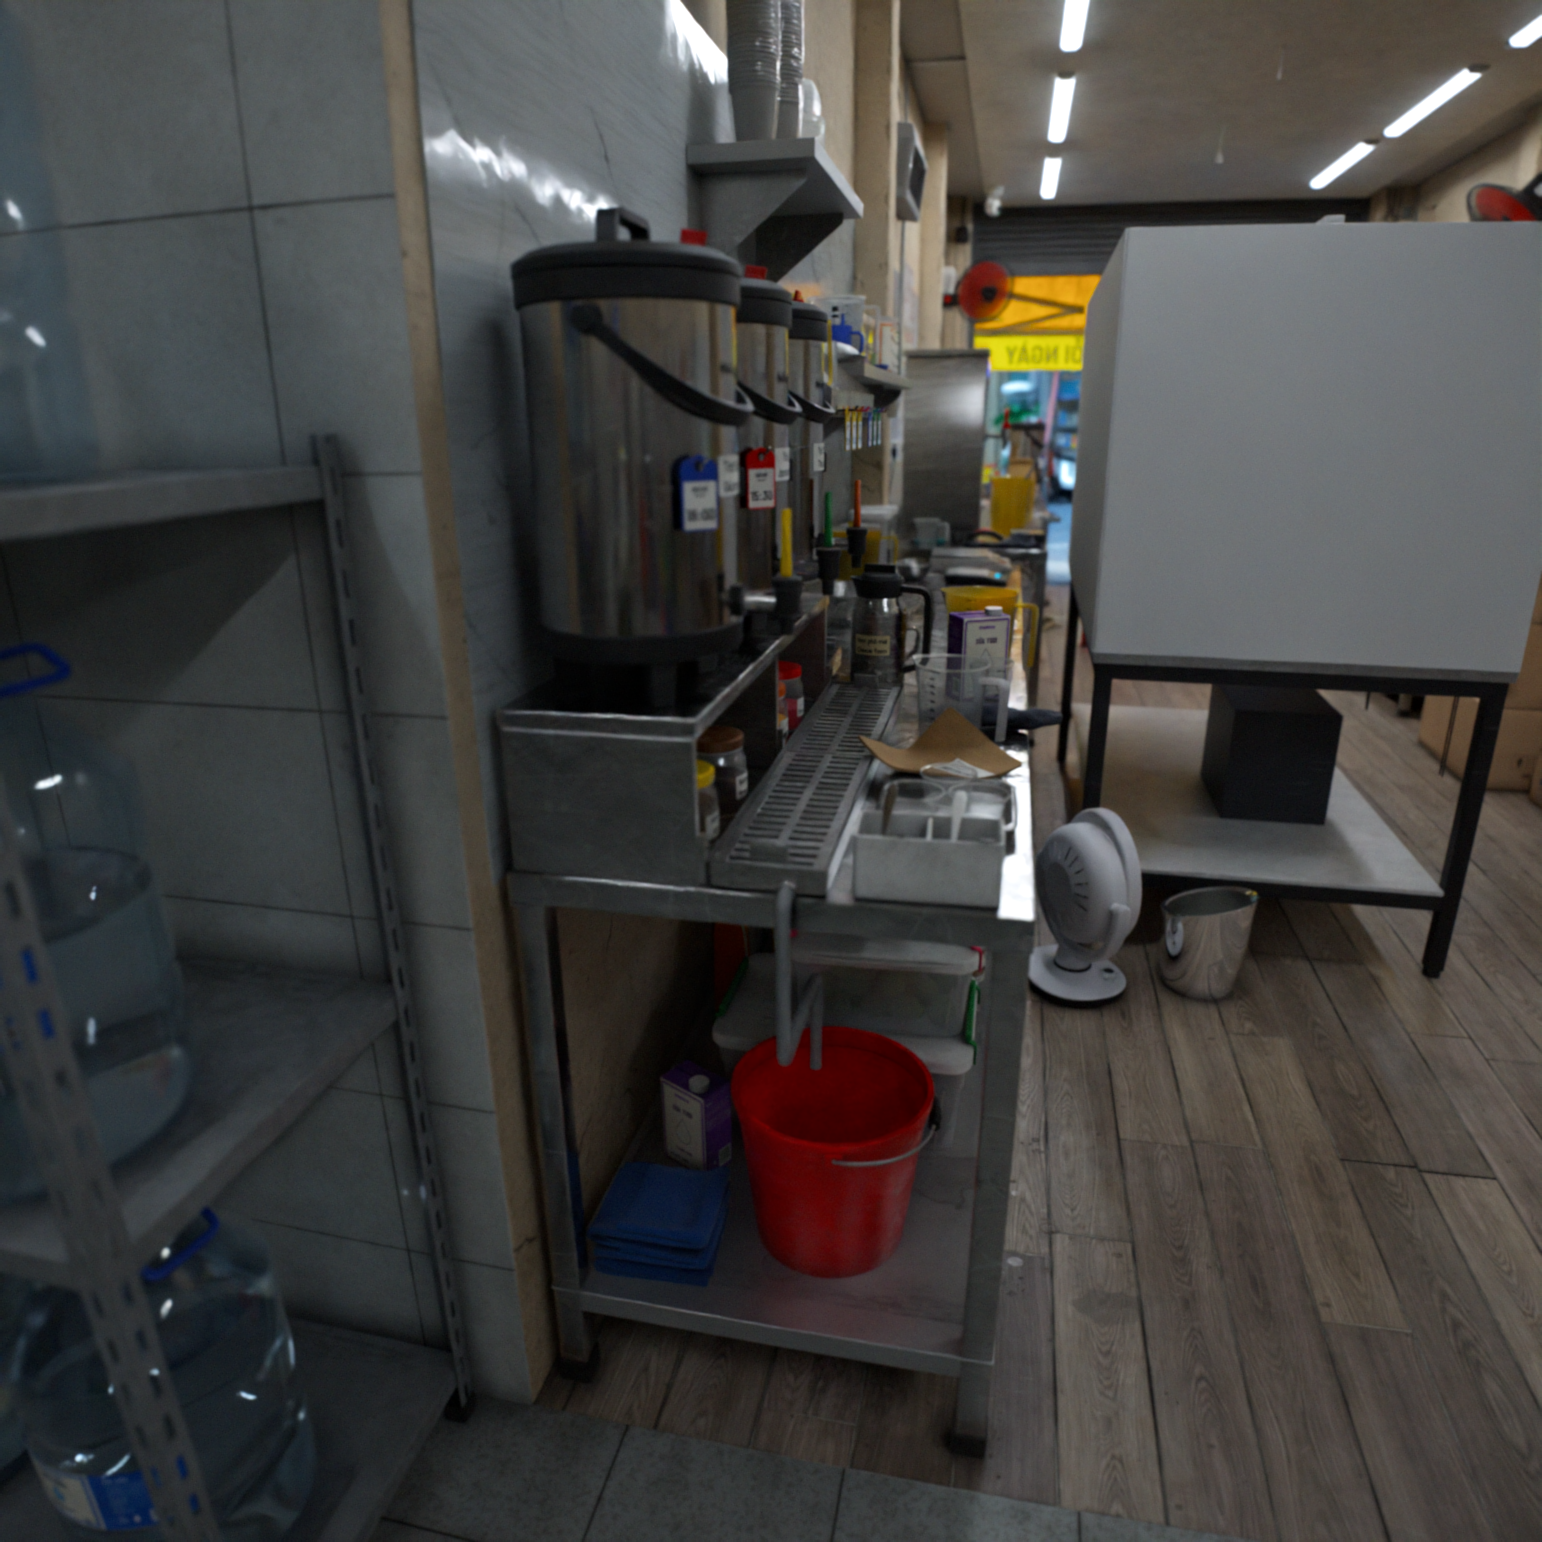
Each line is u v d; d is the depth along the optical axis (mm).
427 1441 1373
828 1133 1615
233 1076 1030
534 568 1268
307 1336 1418
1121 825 2338
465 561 1103
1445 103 4777
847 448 1858
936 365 4203
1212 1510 1267
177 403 1049
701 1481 1320
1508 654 2211
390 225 943
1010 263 7821
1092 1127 1992
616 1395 1444
